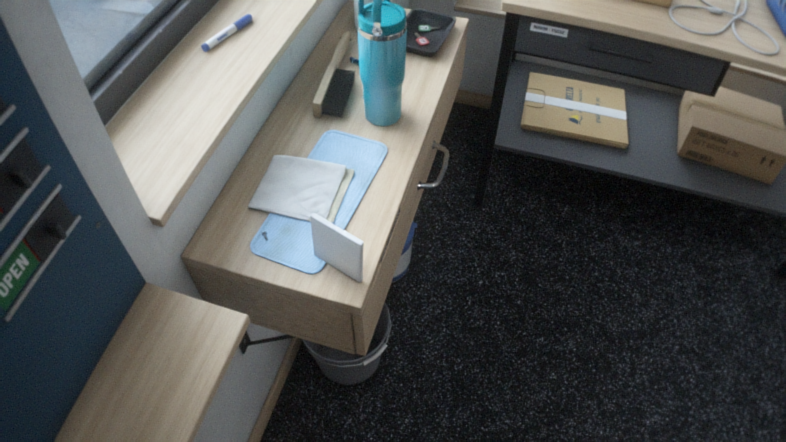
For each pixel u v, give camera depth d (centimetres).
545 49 150.1
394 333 175.8
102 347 74.7
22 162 53.5
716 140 170.3
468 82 237.6
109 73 95.9
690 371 164.7
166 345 76.5
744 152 168.6
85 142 64.9
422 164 116.7
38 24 52.8
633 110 195.8
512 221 204.0
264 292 93.7
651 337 173.0
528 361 169.0
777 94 192.2
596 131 185.1
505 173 219.1
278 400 161.5
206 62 106.9
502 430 155.3
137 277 80.4
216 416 123.0
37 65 54.3
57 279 63.2
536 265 191.7
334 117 115.6
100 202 70.3
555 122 187.8
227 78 103.5
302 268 91.7
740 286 184.2
